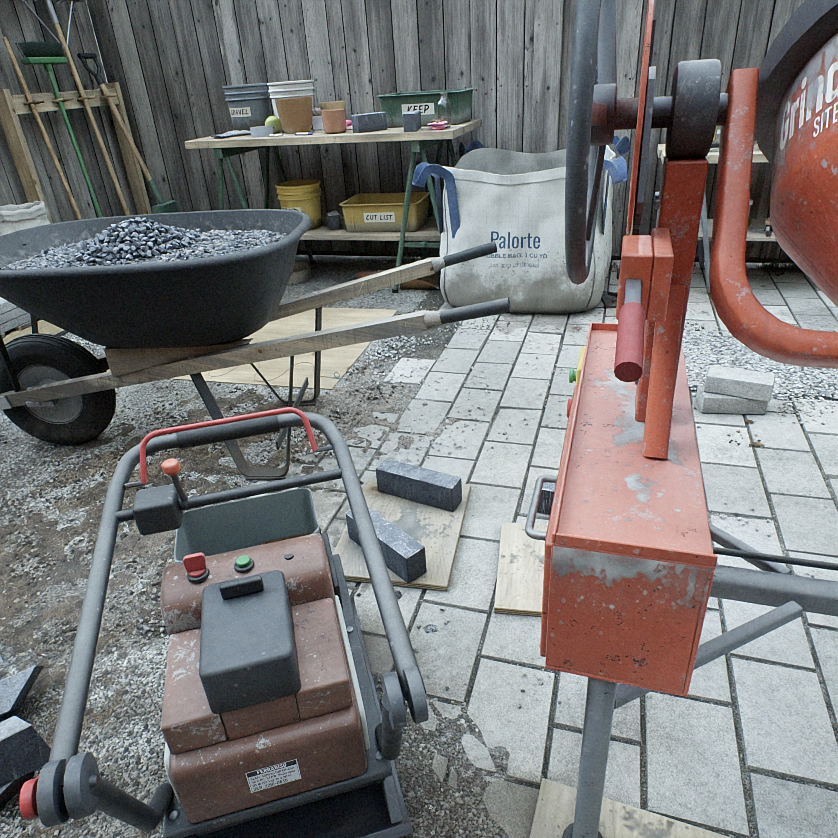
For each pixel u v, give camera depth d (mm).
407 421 2191
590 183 945
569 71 3269
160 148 4152
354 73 3580
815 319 2753
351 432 2140
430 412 2239
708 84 689
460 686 1244
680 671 727
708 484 1766
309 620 969
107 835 1035
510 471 1884
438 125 2985
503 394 2331
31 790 635
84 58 3738
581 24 583
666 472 798
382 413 2248
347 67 3581
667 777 1063
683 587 671
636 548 665
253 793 890
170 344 1780
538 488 962
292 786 905
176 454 2082
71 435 2144
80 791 628
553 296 2931
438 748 1131
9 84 3414
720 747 1102
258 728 868
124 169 4245
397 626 788
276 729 878
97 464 2060
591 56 585
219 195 3475
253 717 856
